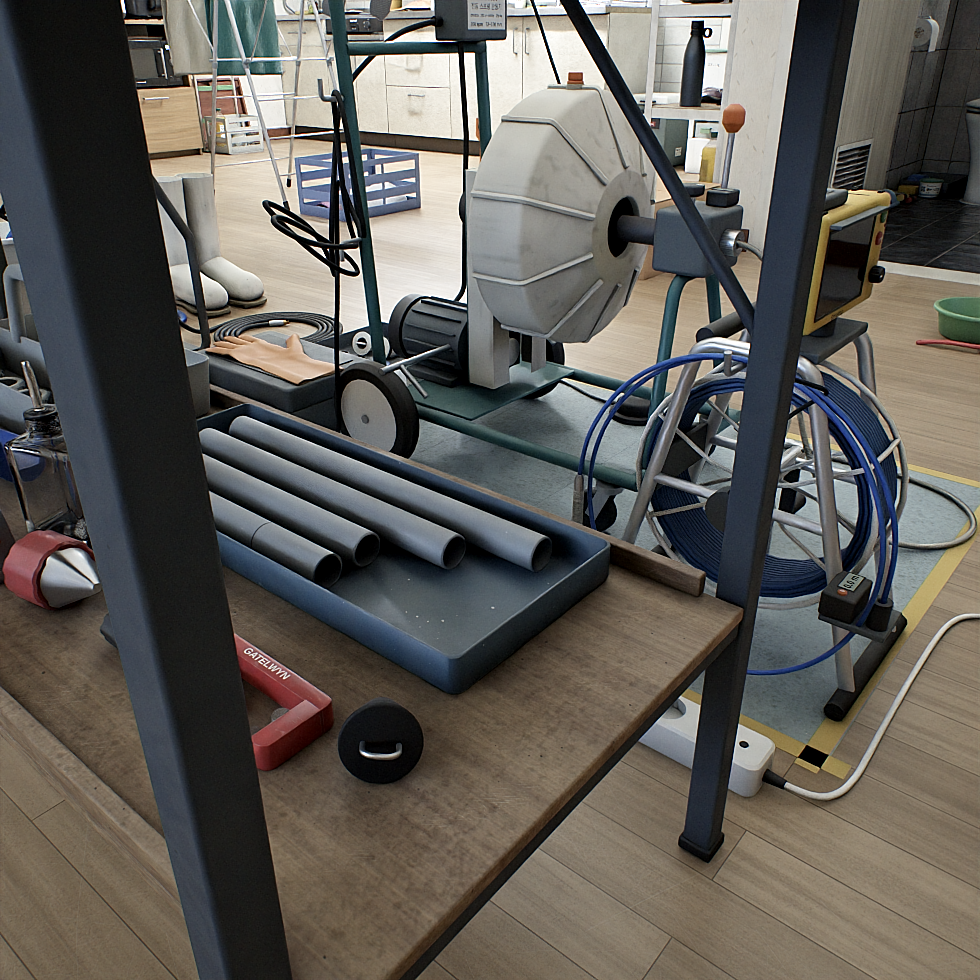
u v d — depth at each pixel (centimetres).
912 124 429.5
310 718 55.6
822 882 81.8
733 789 91.3
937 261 303.7
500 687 61.2
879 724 100.3
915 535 137.9
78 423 23.7
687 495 119.1
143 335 22.9
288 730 54.5
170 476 24.8
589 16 491.8
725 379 102.2
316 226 368.3
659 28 524.2
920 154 453.8
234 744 29.9
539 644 65.5
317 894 46.6
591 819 88.3
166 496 24.9
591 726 57.7
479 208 129.3
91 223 21.0
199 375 102.7
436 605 69.6
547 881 81.9
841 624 94.2
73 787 51.5
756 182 308.2
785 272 58.3
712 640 65.9
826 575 98.6
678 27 516.7
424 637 65.9
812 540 136.7
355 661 63.9
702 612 69.0
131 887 81.8
